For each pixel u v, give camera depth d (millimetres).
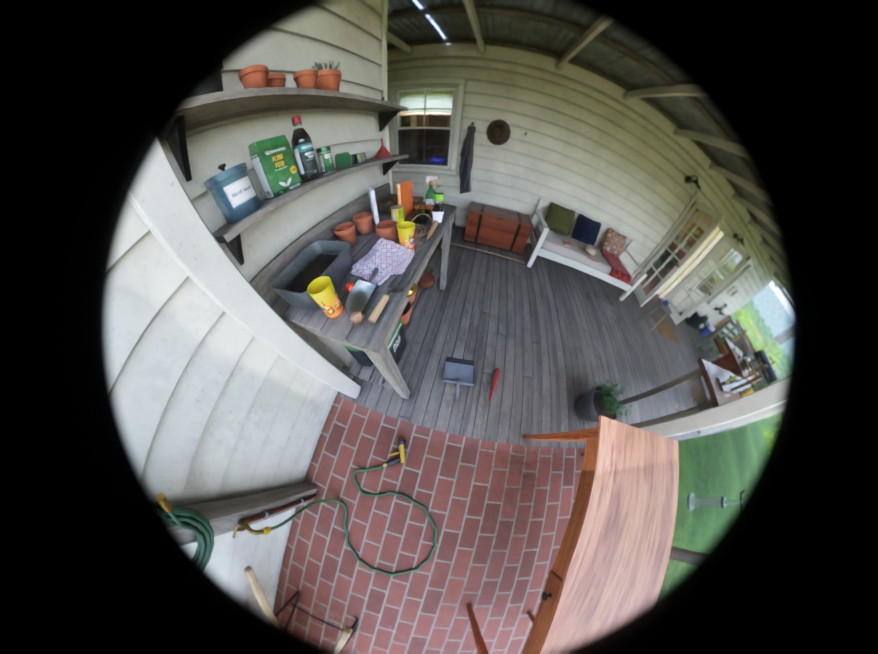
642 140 865
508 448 1058
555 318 1791
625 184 1410
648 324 1970
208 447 247
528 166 1772
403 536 671
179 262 127
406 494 843
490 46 615
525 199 2170
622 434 458
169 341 163
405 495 831
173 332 175
